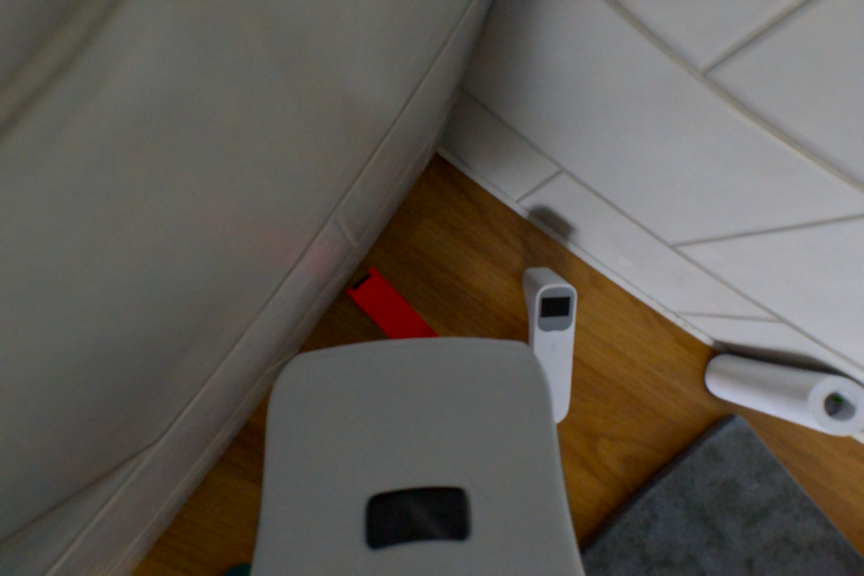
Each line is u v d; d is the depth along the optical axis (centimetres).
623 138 20.0
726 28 13.8
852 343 26.4
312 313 24.5
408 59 10.8
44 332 5.0
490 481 7.4
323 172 9.7
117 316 6.0
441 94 18.8
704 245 24.5
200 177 5.5
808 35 13.1
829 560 37.2
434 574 7.2
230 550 30.6
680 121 17.5
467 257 33.6
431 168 33.0
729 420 36.5
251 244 8.5
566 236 34.3
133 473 12.4
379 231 30.4
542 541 7.4
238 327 11.6
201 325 9.0
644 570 34.7
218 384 14.1
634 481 36.2
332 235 15.2
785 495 36.7
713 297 29.8
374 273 29.6
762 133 16.3
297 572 7.2
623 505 35.4
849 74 13.5
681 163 19.5
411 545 7.2
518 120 23.5
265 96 5.7
